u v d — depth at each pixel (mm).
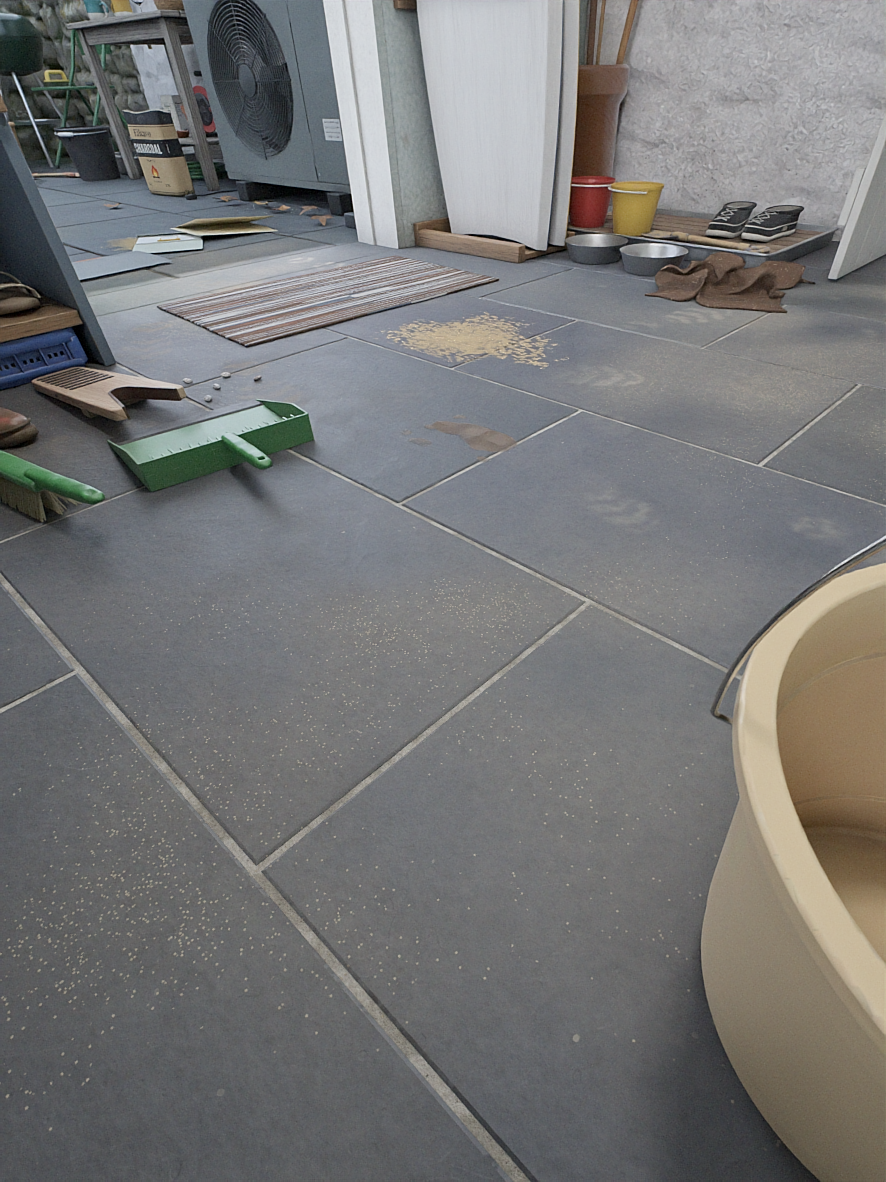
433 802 478
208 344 1317
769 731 225
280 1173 318
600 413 1014
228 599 669
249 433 886
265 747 520
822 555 709
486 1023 367
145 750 523
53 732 537
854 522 759
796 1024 234
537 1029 364
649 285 1613
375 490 840
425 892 426
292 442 937
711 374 1134
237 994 381
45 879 438
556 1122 332
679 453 904
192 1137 330
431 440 950
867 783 405
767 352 1217
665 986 380
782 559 705
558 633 619
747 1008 282
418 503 811
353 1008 374
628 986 380
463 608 650
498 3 1494
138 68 3915
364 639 617
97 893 430
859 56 1736
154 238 2197
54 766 510
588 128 2104
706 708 543
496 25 1528
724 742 515
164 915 417
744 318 1386
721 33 1901
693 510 786
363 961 393
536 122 1610
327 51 2169
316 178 2546
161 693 568
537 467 879
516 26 1499
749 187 2071
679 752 509
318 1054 357
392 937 404
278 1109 338
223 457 882
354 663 593
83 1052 360
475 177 1830
